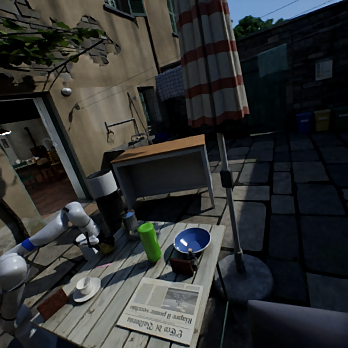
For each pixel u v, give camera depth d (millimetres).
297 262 1554
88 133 3803
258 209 2323
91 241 915
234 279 1465
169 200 3083
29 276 2160
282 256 1638
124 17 4778
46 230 816
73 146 3521
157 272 880
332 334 544
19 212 2772
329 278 1379
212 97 944
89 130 3825
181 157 2681
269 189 2689
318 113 4446
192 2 832
